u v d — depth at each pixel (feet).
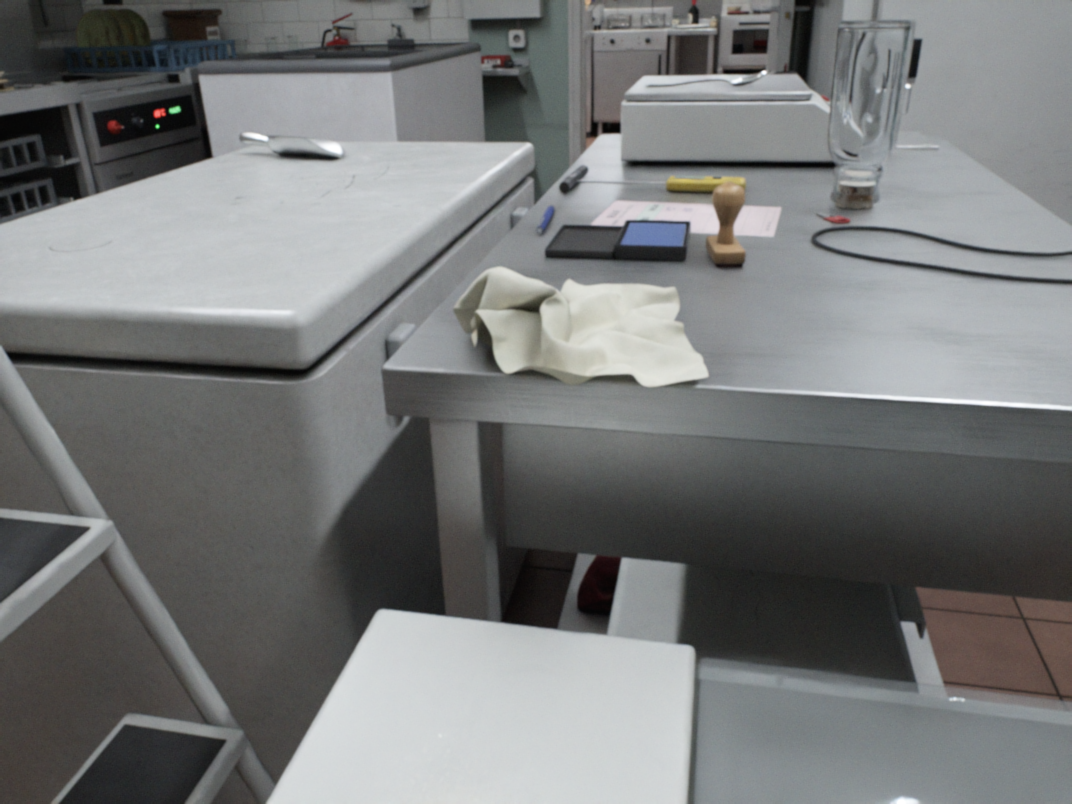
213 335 2.524
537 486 2.411
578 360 1.964
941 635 5.253
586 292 2.389
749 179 4.062
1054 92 7.562
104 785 2.536
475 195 4.105
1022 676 4.923
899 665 2.724
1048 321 2.235
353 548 2.913
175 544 2.903
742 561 2.374
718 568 3.211
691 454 2.271
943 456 2.129
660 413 1.970
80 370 2.681
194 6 15.001
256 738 3.229
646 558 2.436
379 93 9.639
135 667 3.205
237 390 2.588
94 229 3.483
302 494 2.704
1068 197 7.882
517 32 13.932
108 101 9.787
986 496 2.149
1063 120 7.636
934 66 7.670
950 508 2.182
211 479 2.753
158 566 2.962
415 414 2.107
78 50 11.659
